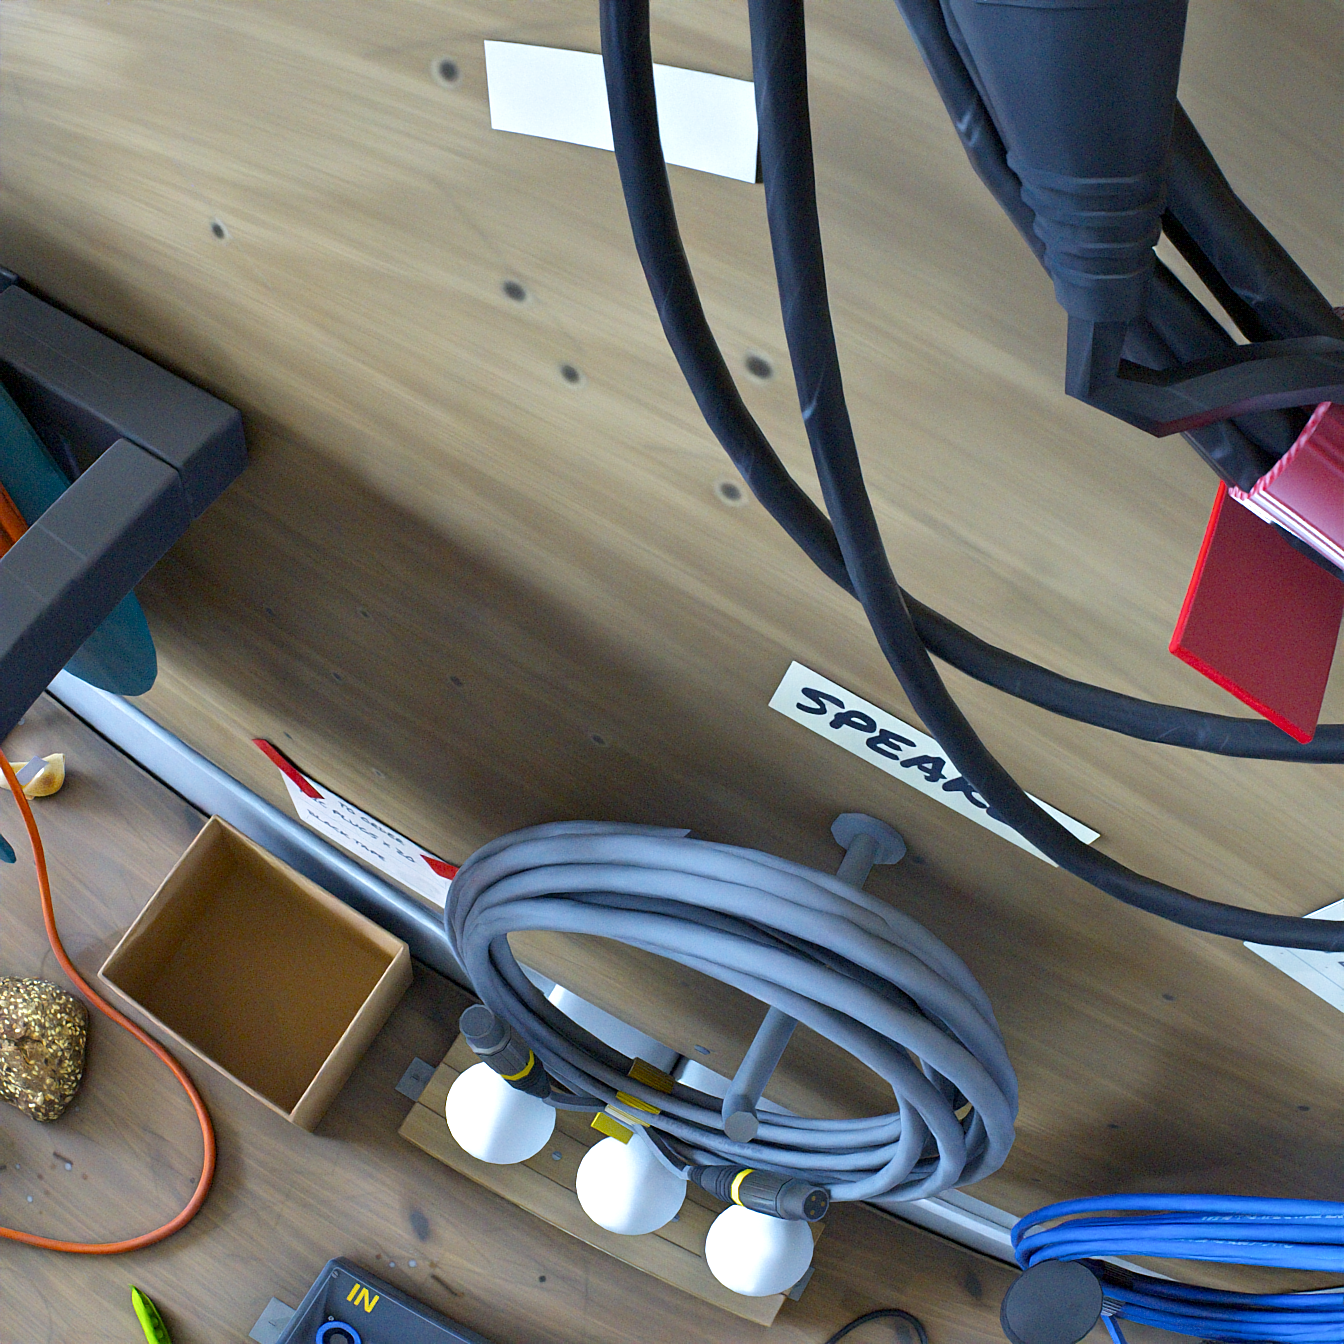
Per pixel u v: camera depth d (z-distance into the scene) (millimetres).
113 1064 683
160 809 793
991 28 58
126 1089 676
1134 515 168
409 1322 584
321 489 292
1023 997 320
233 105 191
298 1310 572
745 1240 586
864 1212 738
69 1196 621
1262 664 98
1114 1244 334
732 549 228
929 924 312
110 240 248
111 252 253
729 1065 535
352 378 246
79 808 776
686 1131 453
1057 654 202
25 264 280
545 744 343
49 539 241
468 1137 599
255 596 374
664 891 245
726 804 315
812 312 118
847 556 146
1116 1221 346
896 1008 226
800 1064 478
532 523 256
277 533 327
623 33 106
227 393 278
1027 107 63
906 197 146
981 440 174
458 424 240
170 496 261
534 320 203
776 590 231
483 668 325
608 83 112
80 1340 562
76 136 220
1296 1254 255
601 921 263
